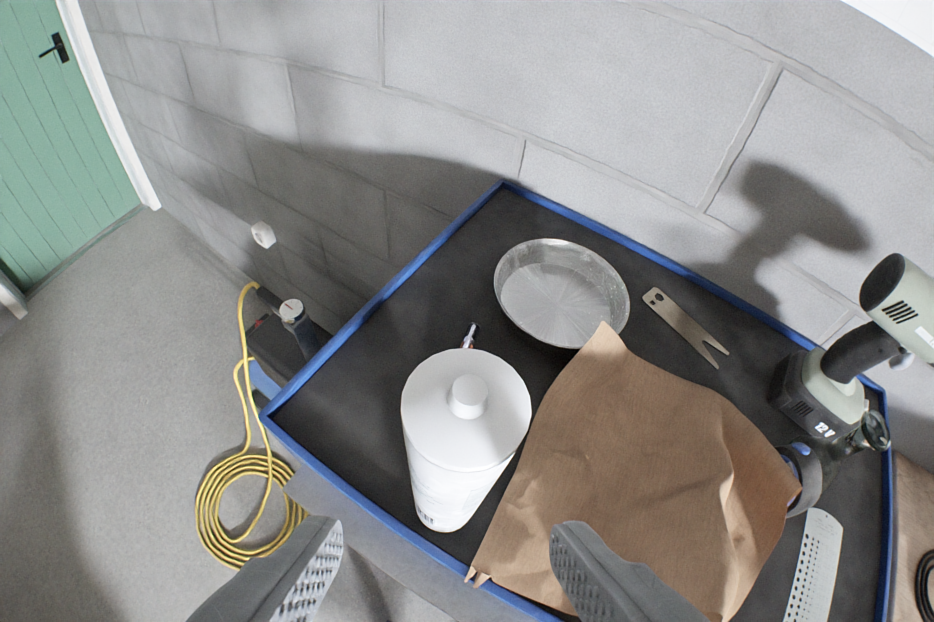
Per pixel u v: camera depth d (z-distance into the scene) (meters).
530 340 0.392
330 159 0.781
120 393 1.225
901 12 0.186
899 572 0.315
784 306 0.449
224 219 1.379
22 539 0.801
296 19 0.569
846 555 0.278
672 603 0.061
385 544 0.311
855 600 0.246
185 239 1.753
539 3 0.383
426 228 0.763
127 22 0.862
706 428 0.336
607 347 0.374
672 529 0.261
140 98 1.154
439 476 0.144
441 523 0.250
